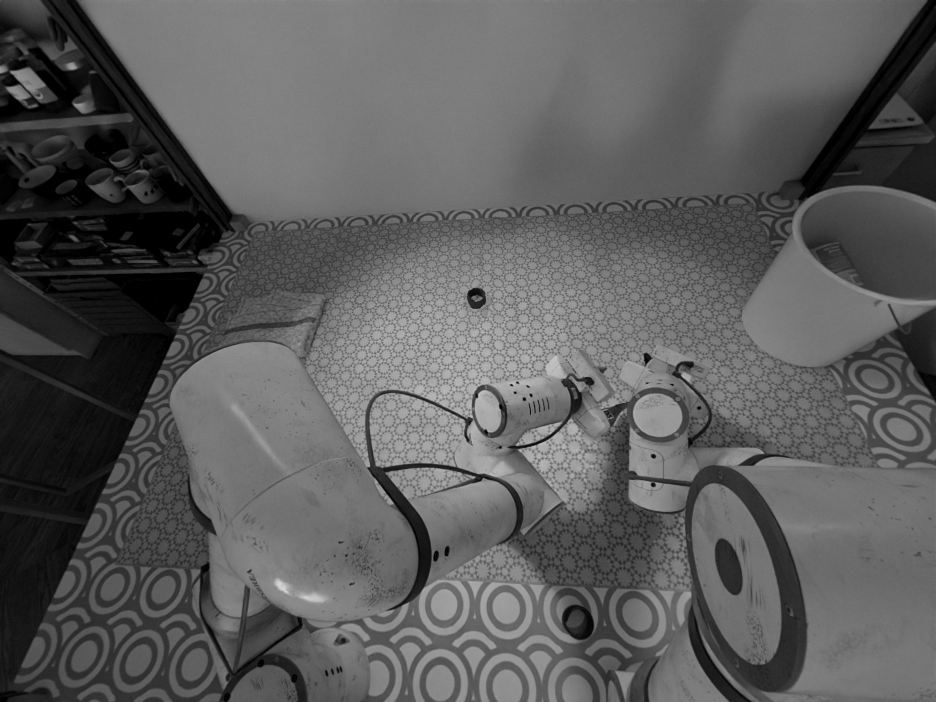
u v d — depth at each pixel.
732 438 0.806
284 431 0.303
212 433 0.304
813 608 0.185
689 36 0.828
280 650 0.543
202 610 0.532
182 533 0.828
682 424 0.555
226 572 0.443
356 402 0.937
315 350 1.024
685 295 0.988
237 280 1.180
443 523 0.369
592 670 0.649
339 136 1.045
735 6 0.784
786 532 0.199
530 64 0.884
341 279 1.138
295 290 1.136
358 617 0.293
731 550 0.237
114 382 2.144
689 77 0.893
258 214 1.278
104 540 0.839
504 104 0.959
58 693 0.712
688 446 0.599
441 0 0.795
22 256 1.786
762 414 0.824
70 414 2.071
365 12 0.816
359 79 0.925
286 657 0.527
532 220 1.175
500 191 1.168
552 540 0.749
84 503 1.820
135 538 0.833
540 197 1.179
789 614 0.190
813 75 0.880
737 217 1.096
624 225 1.126
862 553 0.190
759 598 0.212
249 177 1.162
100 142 1.605
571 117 0.979
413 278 1.111
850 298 0.676
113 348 2.265
